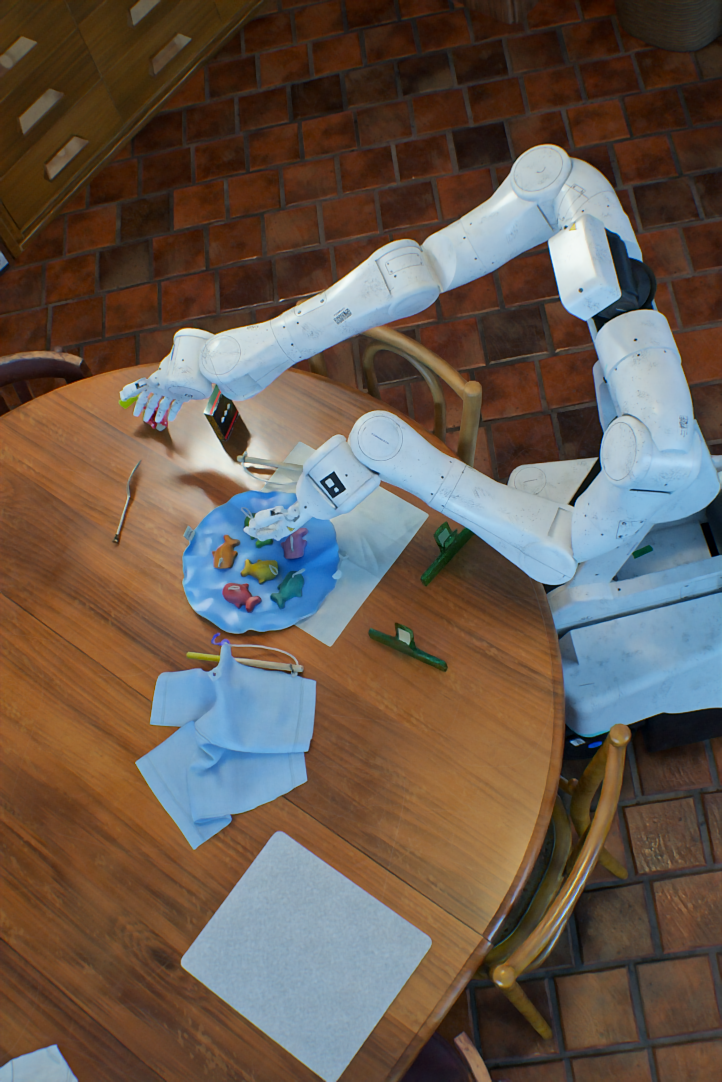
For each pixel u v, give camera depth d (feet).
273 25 13.009
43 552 7.722
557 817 7.421
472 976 6.232
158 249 11.946
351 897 6.447
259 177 12.102
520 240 6.348
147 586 7.479
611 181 11.276
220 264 11.720
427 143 11.887
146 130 12.688
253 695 6.916
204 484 7.709
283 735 6.850
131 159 12.568
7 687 7.367
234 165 12.235
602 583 8.027
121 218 12.220
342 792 6.711
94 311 11.770
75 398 8.186
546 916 5.853
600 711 8.038
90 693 7.247
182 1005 6.378
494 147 11.711
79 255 12.135
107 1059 6.327
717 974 8.282
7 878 6.854
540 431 10.309
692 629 8.042
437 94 12.137
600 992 8.367
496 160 11.637
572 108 11.742
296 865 6.574
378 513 7.391
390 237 11.493
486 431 10.421
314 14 12.968
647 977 8.346
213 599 7.312
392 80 12.333
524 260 11.078
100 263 12.012
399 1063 6.069
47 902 6.752
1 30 10.788
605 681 8.006
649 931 8.477
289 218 11.800
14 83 11.198
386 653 7.007
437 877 6.420
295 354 6.638
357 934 6.359
